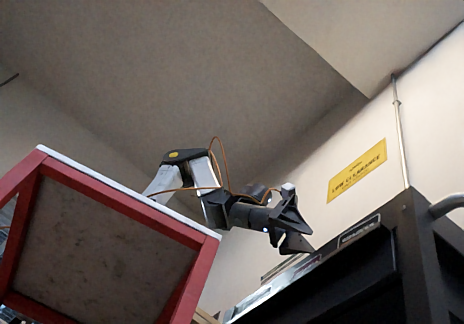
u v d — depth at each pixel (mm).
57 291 1112
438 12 2405
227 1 2952
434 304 627
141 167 3783
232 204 1132
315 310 819
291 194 1096
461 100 1893
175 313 758
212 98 3319
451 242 793
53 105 3653
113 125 3636
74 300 1114
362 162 2231
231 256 2843
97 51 3343
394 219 812
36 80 3590
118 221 950
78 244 1013
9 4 3318
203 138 3506
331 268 862
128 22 3177
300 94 3151
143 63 3306
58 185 938
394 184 1873
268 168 3446
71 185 892
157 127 3551
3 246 2815
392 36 2512
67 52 3404
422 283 654
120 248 989
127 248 984
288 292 918
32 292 1135
